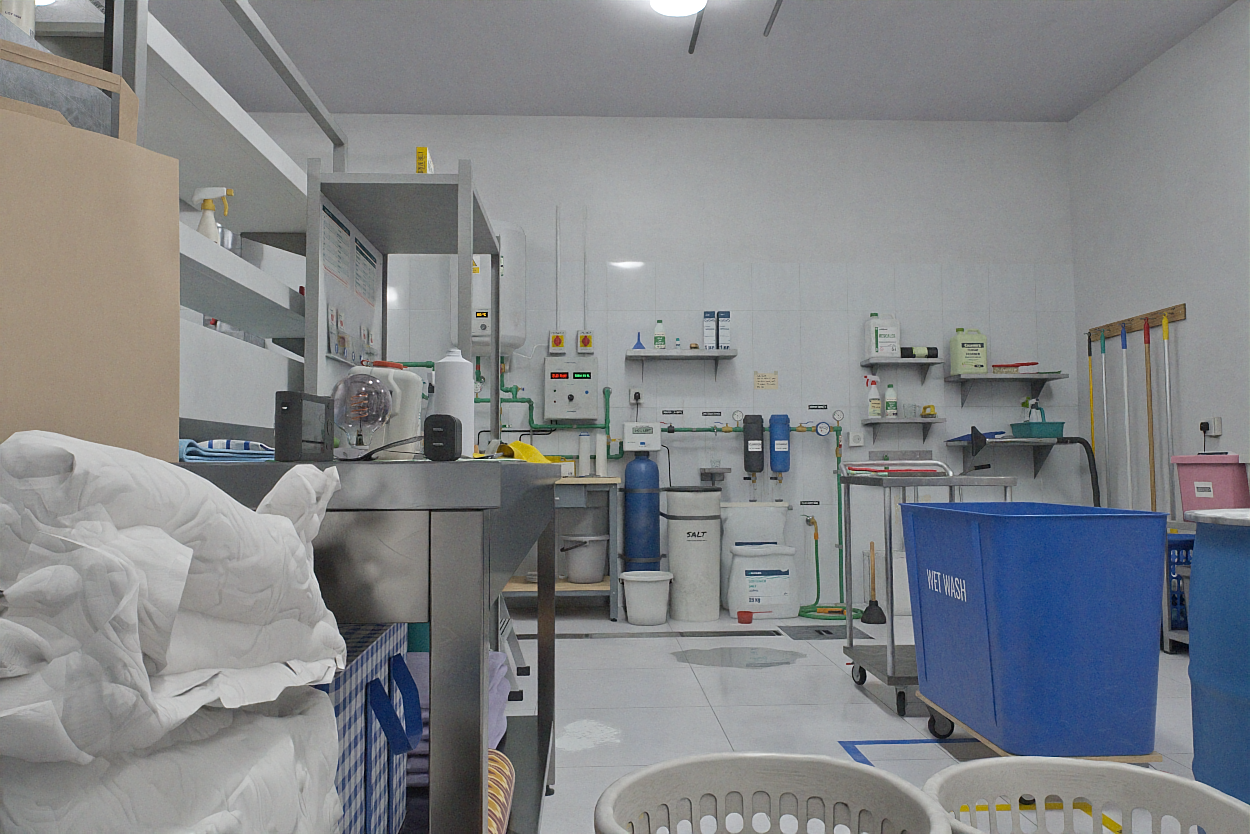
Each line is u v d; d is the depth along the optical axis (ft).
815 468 18.368
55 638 1.263
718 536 16.453
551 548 7.780
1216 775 5.094
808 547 18.264
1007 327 18.736
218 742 1.689
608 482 16.273
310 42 15.298
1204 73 14.850
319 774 2.048
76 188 2.934
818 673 12.103
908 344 18.614
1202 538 5.325
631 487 17.380
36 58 2.869
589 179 18.529
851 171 18.804
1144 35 15.232
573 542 16.657
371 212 9.212
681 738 9.259
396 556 2.495
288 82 8.506
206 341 6.459
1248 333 13.881
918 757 8.613
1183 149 15.379
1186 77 15.296
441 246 10.650
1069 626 7.237
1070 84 17.184
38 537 1.267
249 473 2.431
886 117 18.764
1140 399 16.599
